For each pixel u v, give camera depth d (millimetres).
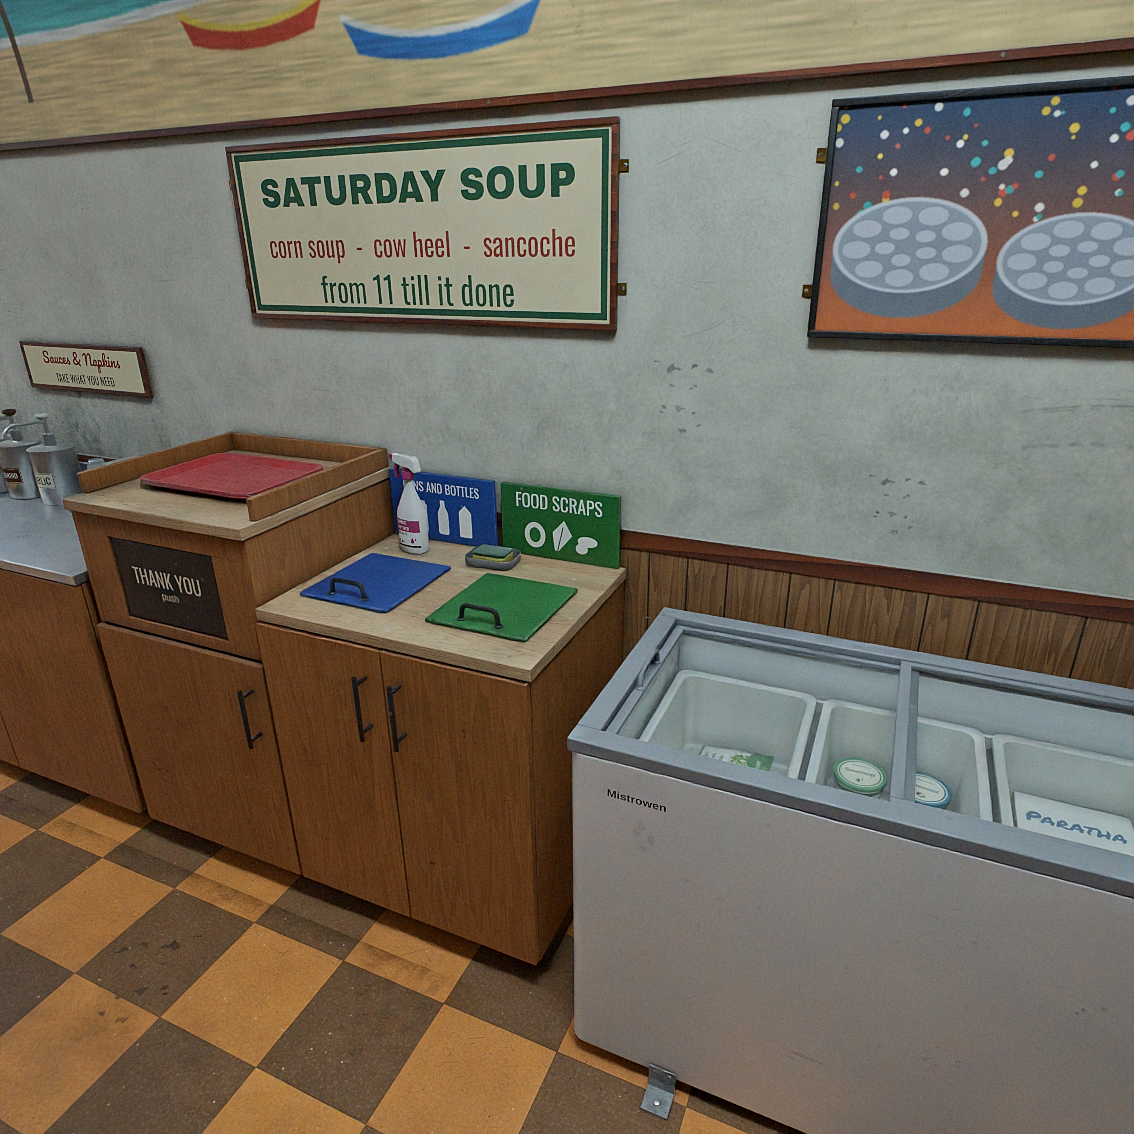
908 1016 1338
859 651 1720
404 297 1984
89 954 2010
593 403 1891
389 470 2196
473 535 2158
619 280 1756
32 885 2230
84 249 2400
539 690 1609
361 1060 1740
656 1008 1594
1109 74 1295
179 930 2078
